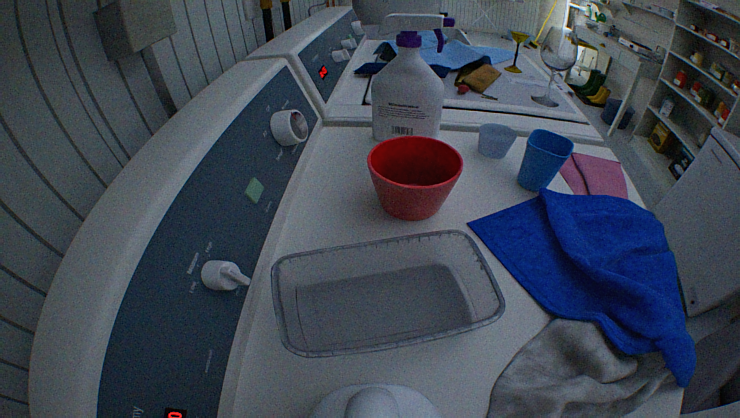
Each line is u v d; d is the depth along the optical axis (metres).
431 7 1.435
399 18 0.351
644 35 1.650
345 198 0.456
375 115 0.502
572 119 0.608
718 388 0.195
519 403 0.215
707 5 0.565
